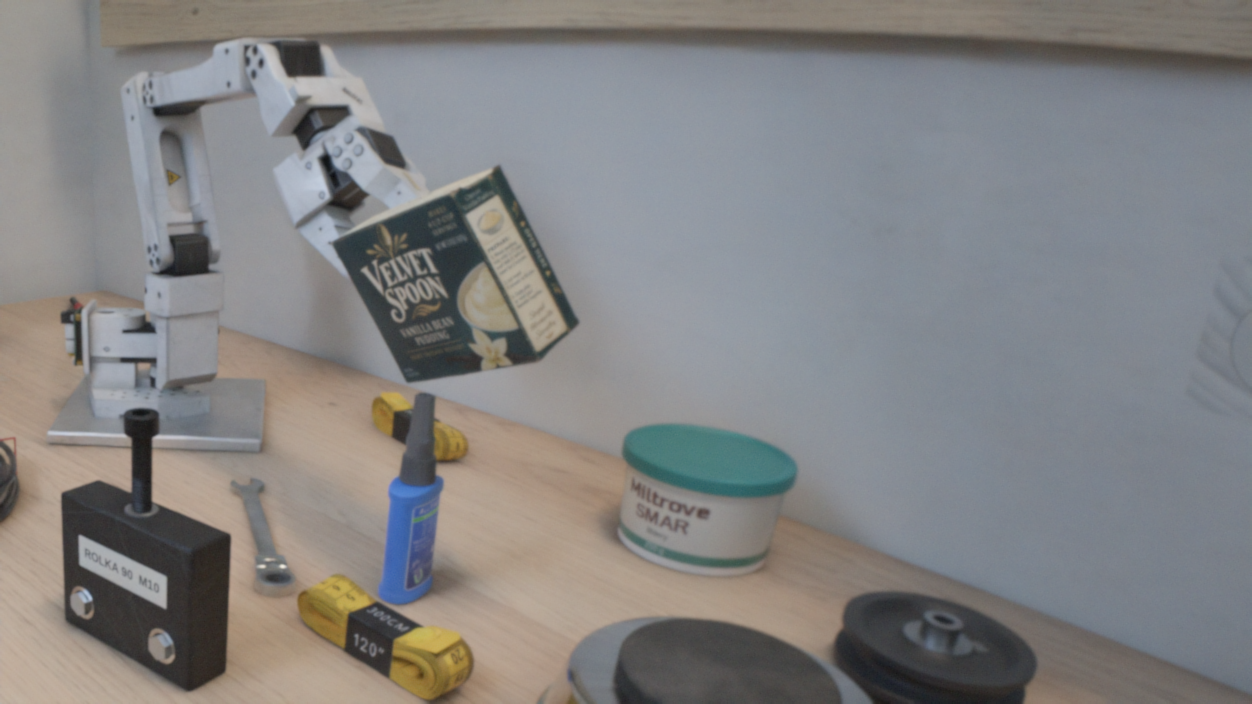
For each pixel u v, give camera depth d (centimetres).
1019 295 45.8
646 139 64.1
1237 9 32.1
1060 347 44.4
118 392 80.7
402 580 52.1
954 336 49.3
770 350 59.6
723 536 52.3
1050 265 44.0
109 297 126.7
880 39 49.2
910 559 53.8
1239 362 36.9
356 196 57.2
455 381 84.4
